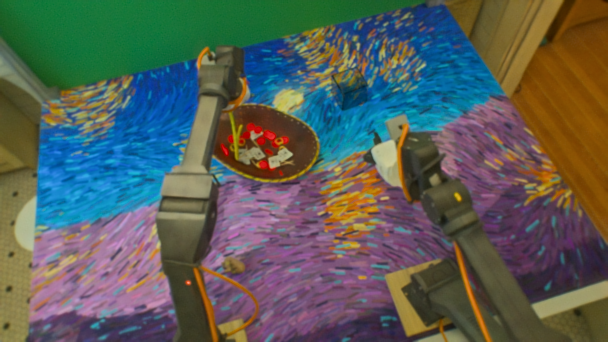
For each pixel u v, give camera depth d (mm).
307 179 1106
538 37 1851
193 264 650
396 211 1046
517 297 563
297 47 1349
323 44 1349
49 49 1180
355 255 996
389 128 728
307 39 1364
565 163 2034
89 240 1054
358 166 1117
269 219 1055
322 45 1347
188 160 696
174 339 742
